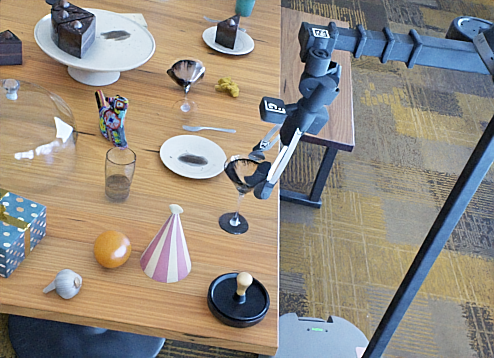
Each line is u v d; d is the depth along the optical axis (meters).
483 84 3.986
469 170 1.547
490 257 2.818
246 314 1.348
